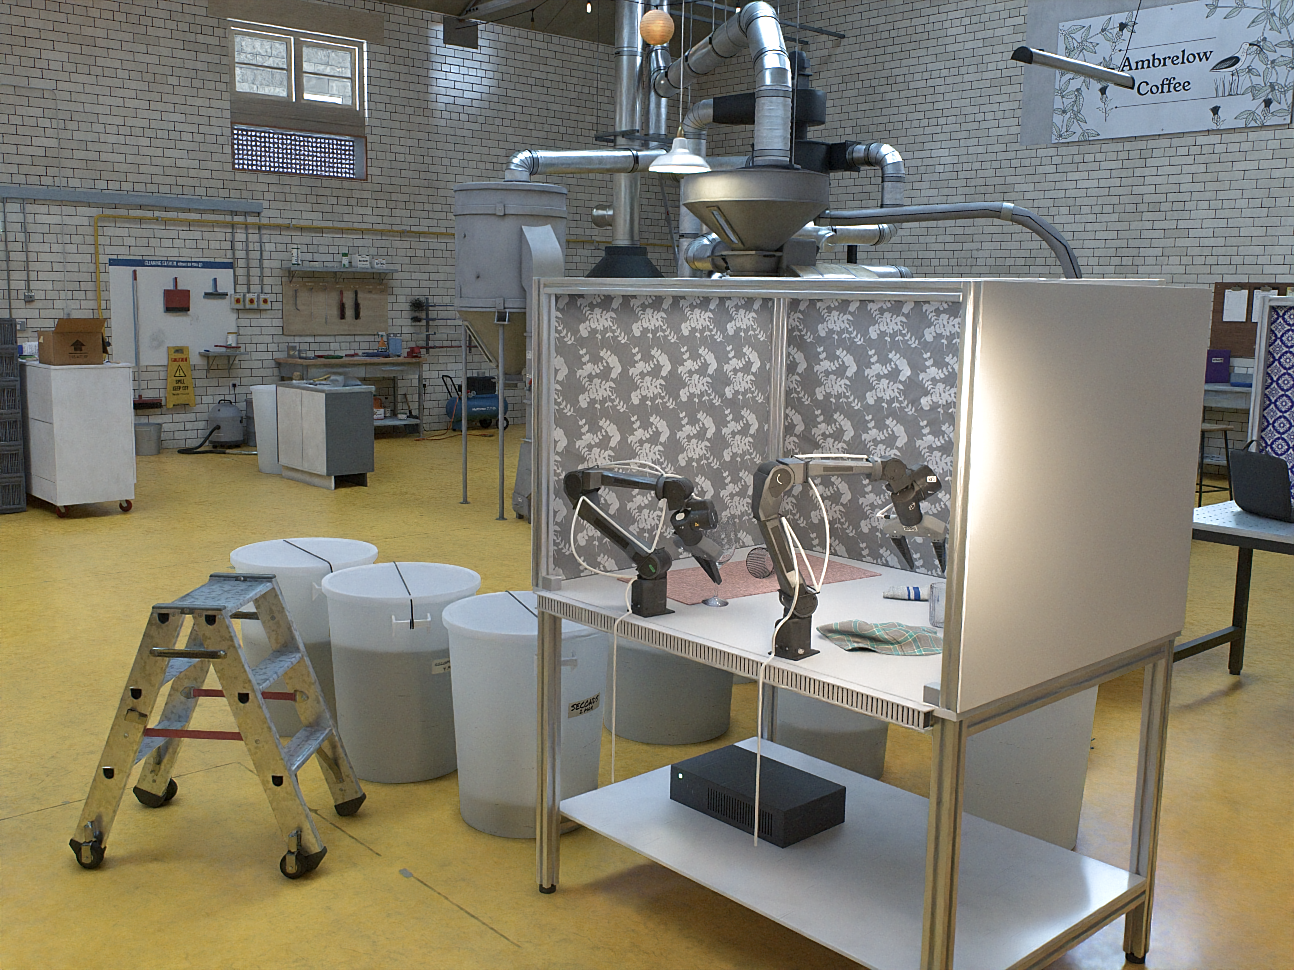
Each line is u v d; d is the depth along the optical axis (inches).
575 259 629.87
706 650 112.90
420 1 549.85
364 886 138.24
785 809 128.18
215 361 511.23
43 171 459.72
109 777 141.52
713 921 131.91
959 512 93.83
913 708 96.55
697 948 126.41
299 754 145.91
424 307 574.60
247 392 522.51
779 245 349.10
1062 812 147.28
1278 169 456.90
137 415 493.24
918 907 116.46
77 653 223.11
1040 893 119.64
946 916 98.44
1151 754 121.81
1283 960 126.13
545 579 131.65
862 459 147.36
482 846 148.69
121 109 475.40
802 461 106.84
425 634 163.95
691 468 147.56
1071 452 101.81
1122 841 153.23
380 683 164.20
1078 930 114.42
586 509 124.20
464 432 383.51
